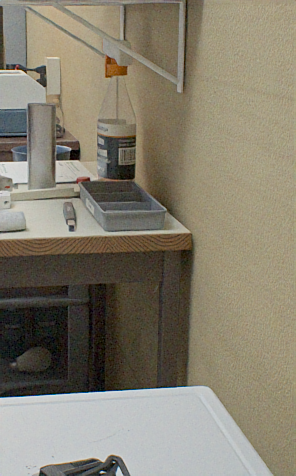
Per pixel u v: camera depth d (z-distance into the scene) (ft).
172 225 3.977
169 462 2.491
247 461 2.491
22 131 7.317
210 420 2.750
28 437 2.639
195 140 3.824
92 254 3.850
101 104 6.137
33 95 7.261
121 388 5.710
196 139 3.808
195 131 3.819
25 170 5.306
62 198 4.569
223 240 3.472
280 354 2.899
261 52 2.991
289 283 2.803
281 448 2.916
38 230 3.885
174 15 4.111
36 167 4.695
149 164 4.718
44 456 2.525
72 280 3.864
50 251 3.778
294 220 2.747
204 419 2.757
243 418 3.294
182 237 3.849
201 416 2.777
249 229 3.165
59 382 6.265
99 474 2.387
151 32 4.581
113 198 4.306
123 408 2.834
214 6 3.497
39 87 7.253
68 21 7.659
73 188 4.545
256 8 3.026
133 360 5.298
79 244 3.790
